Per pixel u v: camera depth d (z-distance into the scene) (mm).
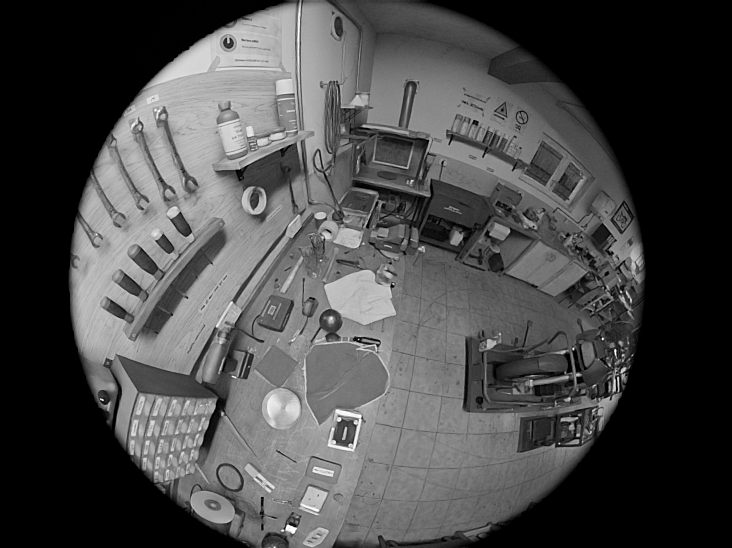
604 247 1096
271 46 235
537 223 1592
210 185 349
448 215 1761
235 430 410
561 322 1737
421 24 409
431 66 883
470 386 1155
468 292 1954
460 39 458
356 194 1671
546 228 1679
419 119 1404
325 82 614
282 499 290
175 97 128
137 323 197
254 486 300
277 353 601
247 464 338
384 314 719
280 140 434
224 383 509
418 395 1273
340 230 1060
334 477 364
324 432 464
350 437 407
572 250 1422
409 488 788
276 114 446
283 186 683
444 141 1515
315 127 755
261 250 682
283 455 393
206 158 300
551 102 558
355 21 376
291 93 359
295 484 336
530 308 1868
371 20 461
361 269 888
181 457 183
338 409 483
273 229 722
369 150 1742
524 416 1053
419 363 1442
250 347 611
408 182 1692
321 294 785
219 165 322
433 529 477
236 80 233
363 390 557
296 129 473
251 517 205
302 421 479
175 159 209
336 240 1002
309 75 487
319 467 381
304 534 198
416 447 1008
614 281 1210
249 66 242
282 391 521
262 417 465
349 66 710
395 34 662
